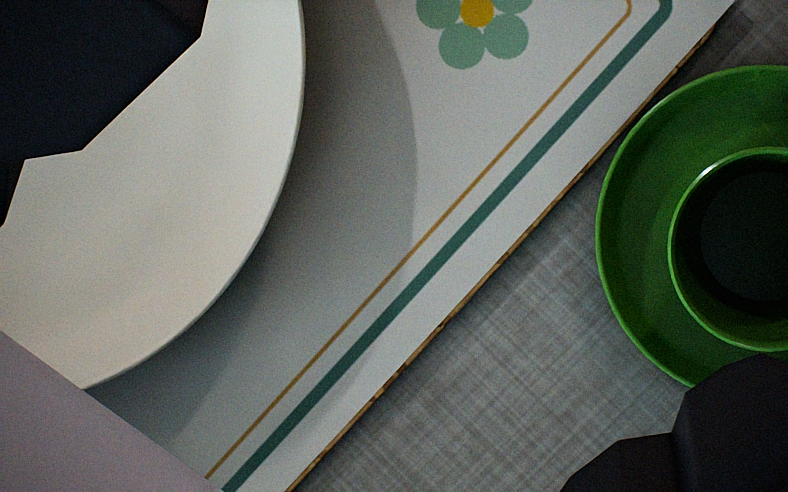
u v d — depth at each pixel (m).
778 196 0.492
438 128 0.513
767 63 0.502
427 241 0.516
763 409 0.091
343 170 0.518
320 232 0.520
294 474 0.527
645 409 0.514
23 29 0.065
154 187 0.518
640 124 0.498
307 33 0.516
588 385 0.516
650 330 0.509
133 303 0.516
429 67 0.512
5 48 0.066
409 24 0.512
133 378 0.532
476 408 0.521
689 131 0.504
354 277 0.520
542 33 0.506
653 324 0.510
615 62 0.504
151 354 0.509
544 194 0.510
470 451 0.523
